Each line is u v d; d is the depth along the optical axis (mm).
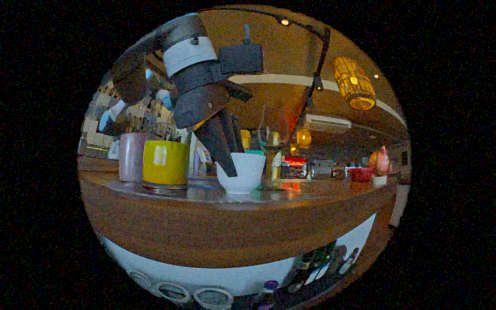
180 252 123
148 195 145
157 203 127
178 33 75
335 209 187
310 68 1529
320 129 3330
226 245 139
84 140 288
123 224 103
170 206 127
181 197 164
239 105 3175
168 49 90
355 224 215
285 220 160
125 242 99
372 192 241
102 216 89
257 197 209
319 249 283
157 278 191
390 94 870
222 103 164
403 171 2279
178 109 121
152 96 445
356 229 405
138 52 65
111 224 94
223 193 227
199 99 119
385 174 521
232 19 692
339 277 234
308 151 6858
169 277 206
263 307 152
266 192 263
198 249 130
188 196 176
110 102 841
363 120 2658
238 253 142
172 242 122
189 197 171
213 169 2542
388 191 327
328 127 3047
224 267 136
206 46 105
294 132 3818
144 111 1549
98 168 246
